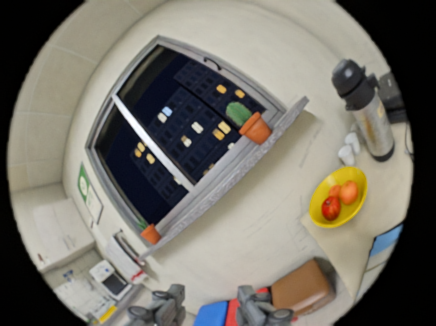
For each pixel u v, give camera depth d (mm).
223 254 489
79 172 699
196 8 410
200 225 499
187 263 536
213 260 502
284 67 375
